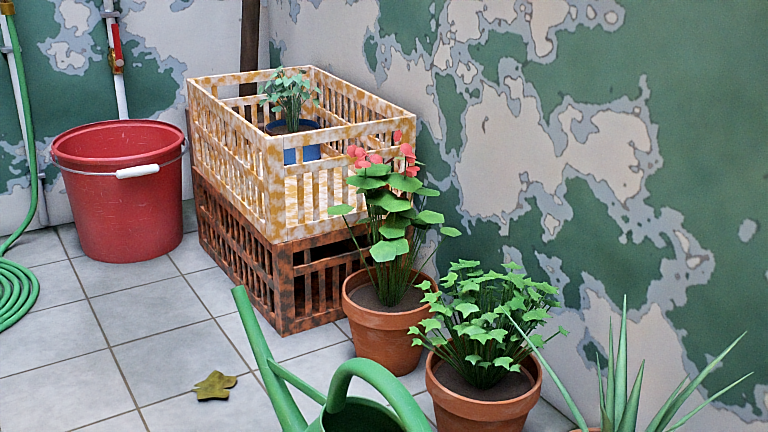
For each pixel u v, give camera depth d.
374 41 1.469
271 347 1.357
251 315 1.040
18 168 1.717
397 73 1.420
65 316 1.440
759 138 0.808
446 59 1.274
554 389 1.206
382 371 0.806
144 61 1.779
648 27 0.902
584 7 0.983
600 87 0.988
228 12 1.843
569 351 1.154
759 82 0.795
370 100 1.483
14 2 1.587
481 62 1.193
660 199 0.941
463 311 0.958
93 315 1.445
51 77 1.682
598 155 1.017
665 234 0.945
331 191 1.325
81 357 1.319
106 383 1.252
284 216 1.292
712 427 0.945
